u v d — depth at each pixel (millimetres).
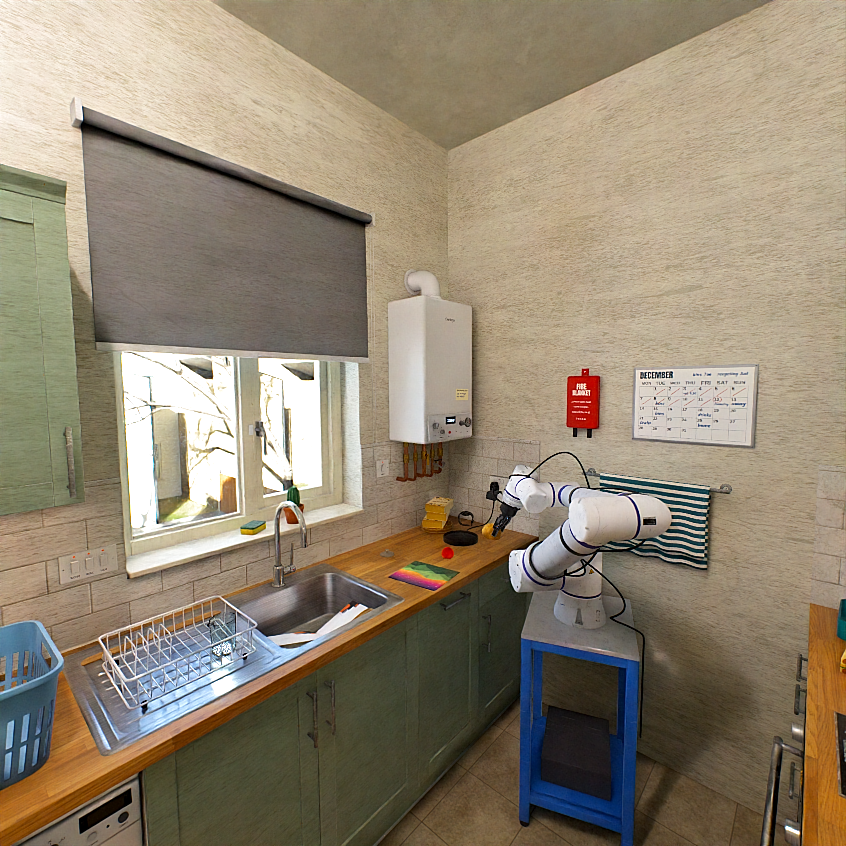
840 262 1492
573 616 1694
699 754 1874
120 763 930
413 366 2148
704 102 1718
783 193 1579
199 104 1543
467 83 1983
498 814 1748
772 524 1659
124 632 1428
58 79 1260
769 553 1671
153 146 1410
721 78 1678
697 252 1765
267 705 1197
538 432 2281
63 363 1049
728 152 1677
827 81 1486
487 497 1962
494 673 2099
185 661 1251
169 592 1539
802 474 1592
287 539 1878
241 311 1671
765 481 1665
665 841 1640
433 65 1871
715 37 1682
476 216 2450
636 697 1512
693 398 1798
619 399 2001
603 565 2098
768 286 1623
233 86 1627
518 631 2257
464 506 2624
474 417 2545
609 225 1983
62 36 1262
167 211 1471
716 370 1739
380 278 2213
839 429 1520
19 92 1201
